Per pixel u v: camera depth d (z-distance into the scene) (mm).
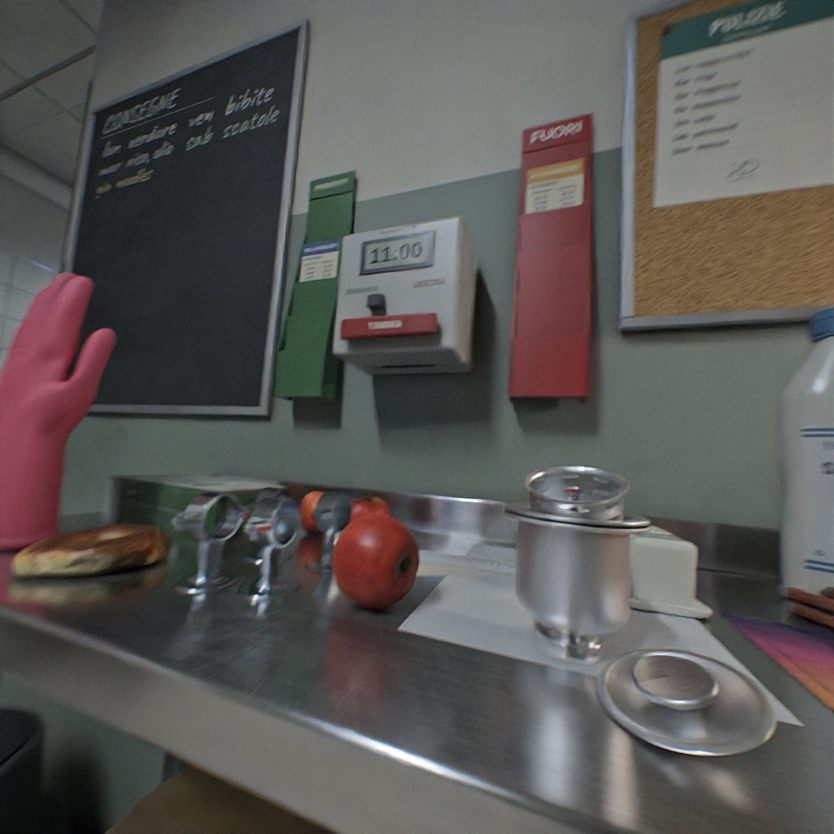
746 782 138
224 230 850
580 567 204
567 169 589
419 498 598
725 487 489
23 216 2309
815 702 192
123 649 199
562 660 215
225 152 877
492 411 606
